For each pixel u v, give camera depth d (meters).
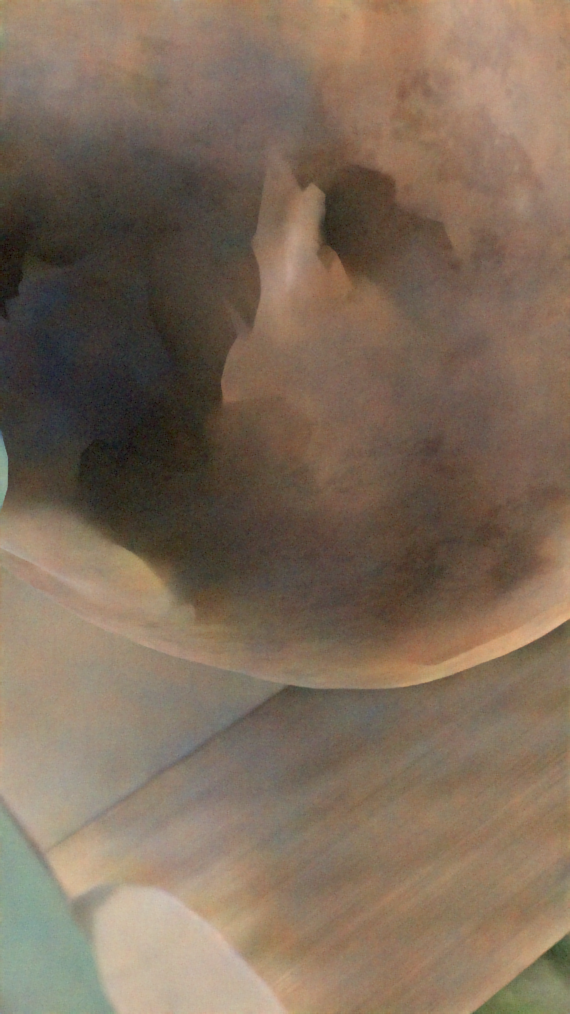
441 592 0.203
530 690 0.342
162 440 0.178
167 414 0.177
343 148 0.174
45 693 0.295
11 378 0.177
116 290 0.173
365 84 0.174
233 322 0.175
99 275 0.173
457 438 0.192
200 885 0.314
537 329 0.192
